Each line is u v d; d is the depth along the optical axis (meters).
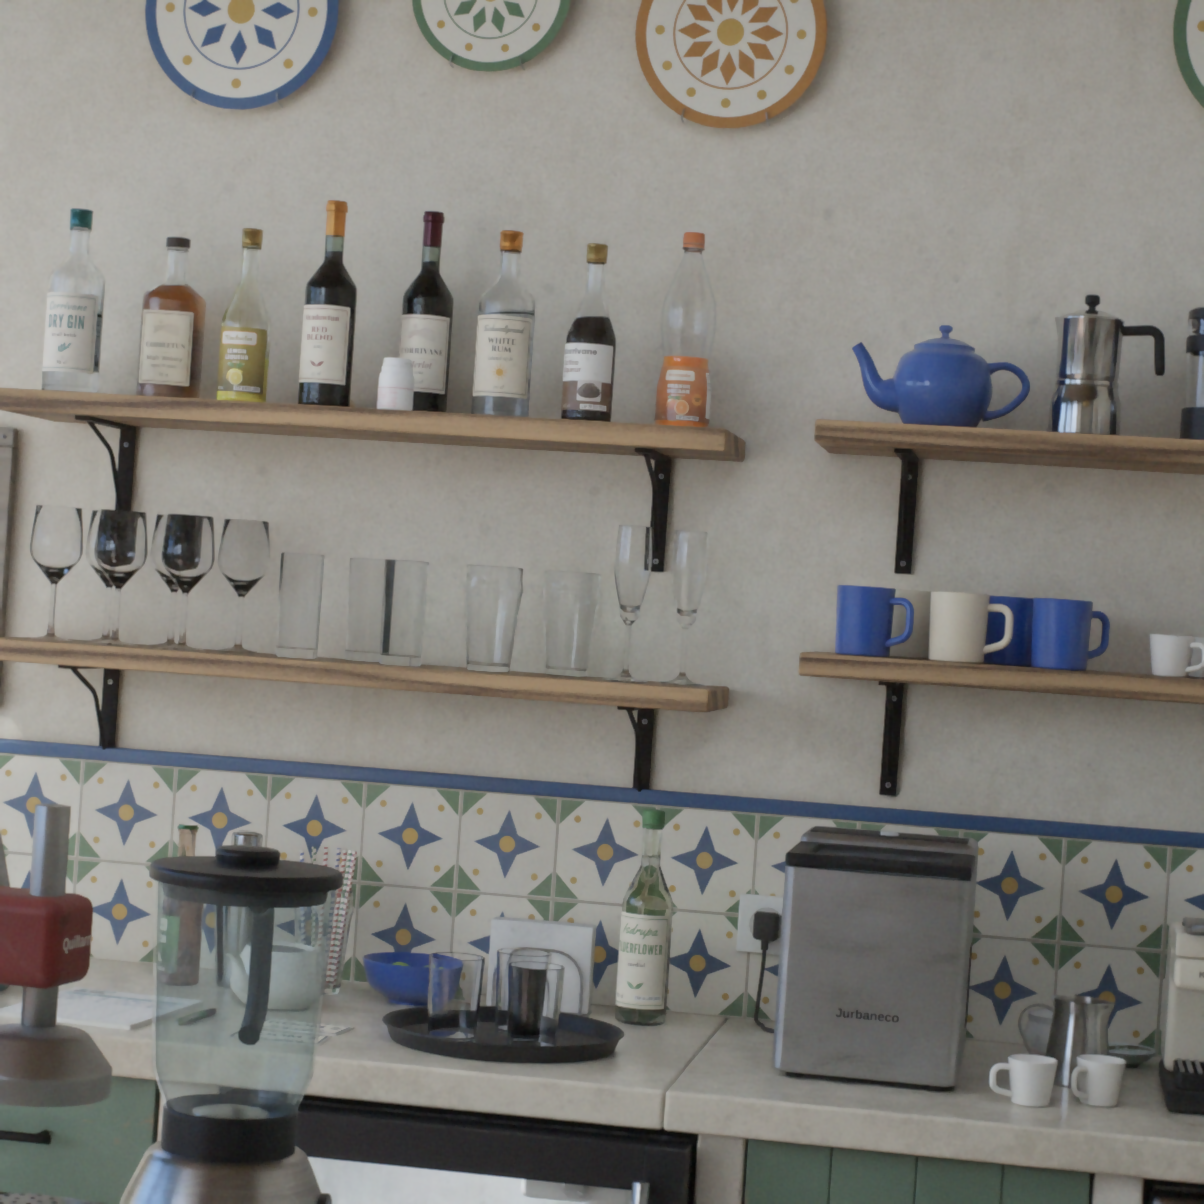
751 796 3.947
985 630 3.721
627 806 3.964
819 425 3.700
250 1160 2.037
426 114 4.039
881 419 3.923
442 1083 3.351
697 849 3.946
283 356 4.070
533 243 4.010
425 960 3.949
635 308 3.984
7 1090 1.619
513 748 4.005
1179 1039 3.509
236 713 4.075
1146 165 3.866
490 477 4.016
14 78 4.145
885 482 3.921
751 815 3.934
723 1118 3.293
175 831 4.075
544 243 4.007
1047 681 3.646
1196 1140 3.211
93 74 4.125
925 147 3.918
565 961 3.853
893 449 3.748
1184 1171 3.203
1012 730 3.887
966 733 3.898
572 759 3.991
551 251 4.006
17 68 4.145
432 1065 3.370
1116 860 3.849
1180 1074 3.384
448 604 4.024
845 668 3.691
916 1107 3.305
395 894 4.019
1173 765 3.850
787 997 3.448
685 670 3.965
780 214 3.951
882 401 3.777
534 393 4.007
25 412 3.924
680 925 3.949
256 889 2.011
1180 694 3.617
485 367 3.838
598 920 3.969
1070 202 3.883
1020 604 3.785
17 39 4.145
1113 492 3.868
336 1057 3.381
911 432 3.680
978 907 3.880
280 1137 2.054
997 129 3.901
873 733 3.919
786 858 3.451
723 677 3.956
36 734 4.126
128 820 4.088
